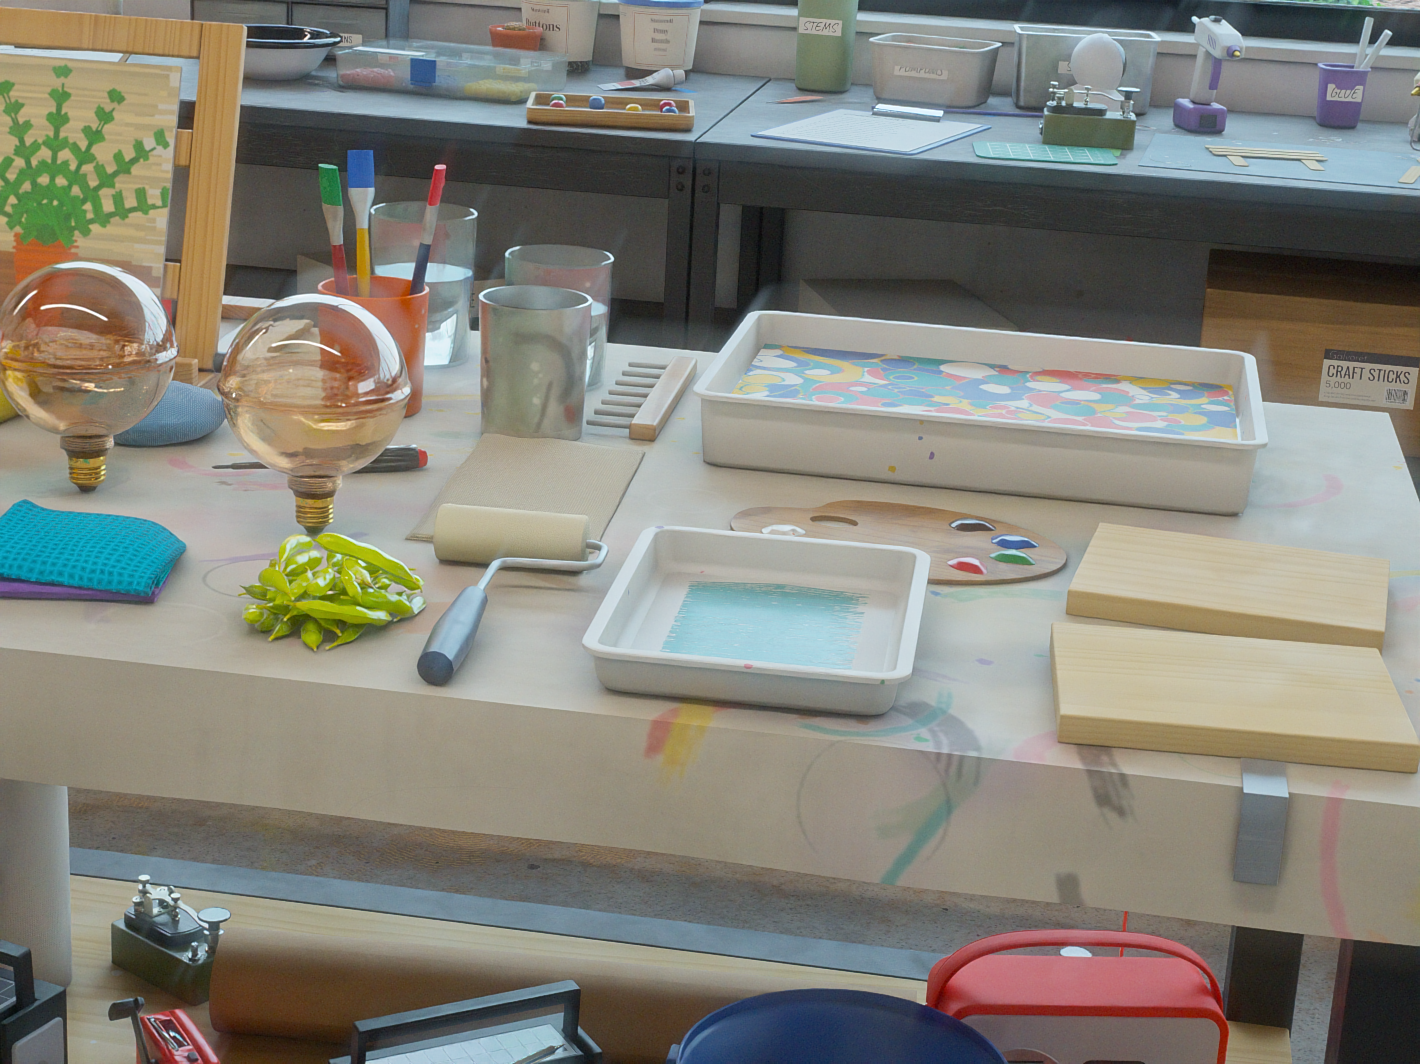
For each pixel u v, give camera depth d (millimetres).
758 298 3939
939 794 1407
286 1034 2160
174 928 2263
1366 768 1412
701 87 3707
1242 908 1393
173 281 2073
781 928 2884
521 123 3275
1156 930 2930
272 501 1787
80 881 2458
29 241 2082
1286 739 1411
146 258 2071
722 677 1446
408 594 1597
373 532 1731
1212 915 1398
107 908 2406
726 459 1925
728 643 1542
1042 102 3654
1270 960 2286
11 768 1497
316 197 4074
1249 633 1611
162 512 1750
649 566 1641
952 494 1894
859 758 1411
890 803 1411
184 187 4108
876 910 2941
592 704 1445
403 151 3294
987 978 2008
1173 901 1400
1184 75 3788
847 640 1559
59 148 2081
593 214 4004
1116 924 2940
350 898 2452
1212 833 1386
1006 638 1590
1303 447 2078
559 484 1856
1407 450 3310
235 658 1486
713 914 2909
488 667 1494
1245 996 2300
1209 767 1403
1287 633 1604
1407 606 1694
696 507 1827
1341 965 1462
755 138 3257
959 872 1414
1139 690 1462
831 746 1413
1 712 1489
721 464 1929
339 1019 2138
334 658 1495
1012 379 2109
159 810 3106
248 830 3063
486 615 1581
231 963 2149
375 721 1454
